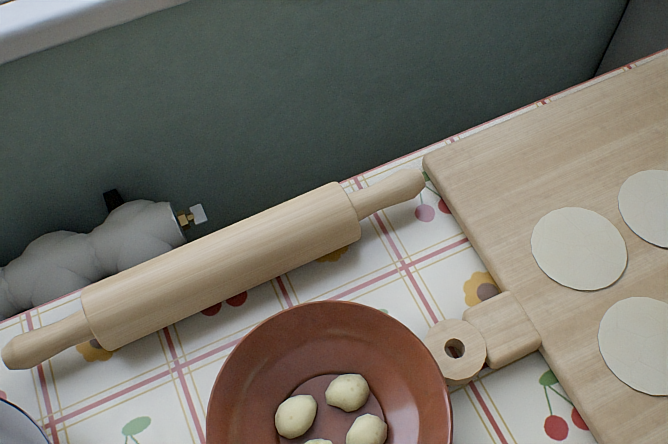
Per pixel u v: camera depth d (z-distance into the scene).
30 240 0.737
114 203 0.716
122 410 0.476
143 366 0.492
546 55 0.894
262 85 0.692
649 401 0.444
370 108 0.815
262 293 0.518
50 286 0.622
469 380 0.470
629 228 0.511
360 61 0.730
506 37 0.816
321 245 0.497
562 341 0.468
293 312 0.461
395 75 0.781
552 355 0.465
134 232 0.641
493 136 0.561
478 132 0.565
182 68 0.622
